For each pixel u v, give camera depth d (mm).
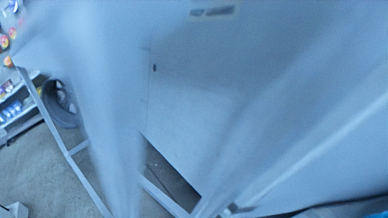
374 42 121
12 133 2231
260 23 256
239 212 443
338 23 130
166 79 532
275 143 207
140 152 141
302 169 286
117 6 67
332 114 218
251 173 256
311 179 314
